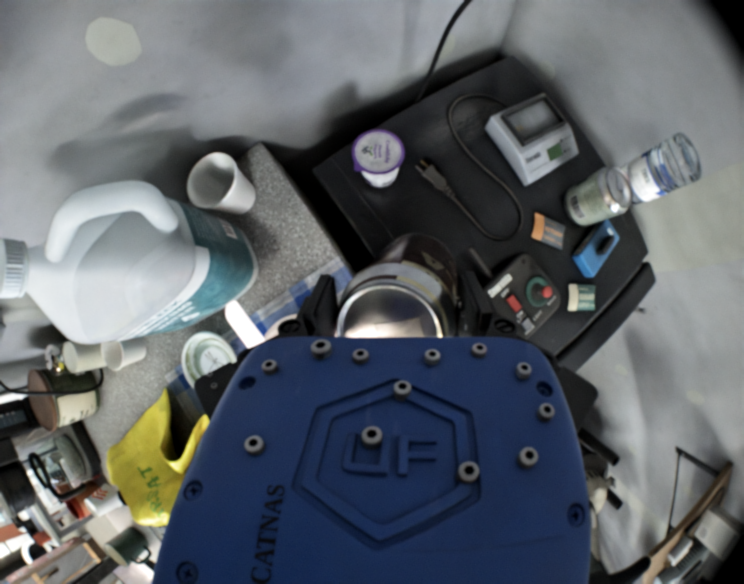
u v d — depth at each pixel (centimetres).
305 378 7.7
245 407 7.2
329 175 42.6
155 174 32.8
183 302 27.6
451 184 38.0
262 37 22.5
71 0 8.3
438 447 5.2
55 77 13.2
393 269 13.9
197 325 41.4
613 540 57.4
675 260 23.6
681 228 19.8
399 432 5.8
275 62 26.8
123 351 38.3
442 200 38.4
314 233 37.0
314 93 35.2
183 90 23.9
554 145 30.0
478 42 35.8
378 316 14.1
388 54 33.0
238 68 25.1
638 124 20.2
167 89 22.6
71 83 14.8
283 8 19.9
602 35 15.5
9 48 7.7
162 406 35.8
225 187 39.4
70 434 47.7
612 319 30.7
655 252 28.8
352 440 5.8
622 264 29.7
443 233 38.5
